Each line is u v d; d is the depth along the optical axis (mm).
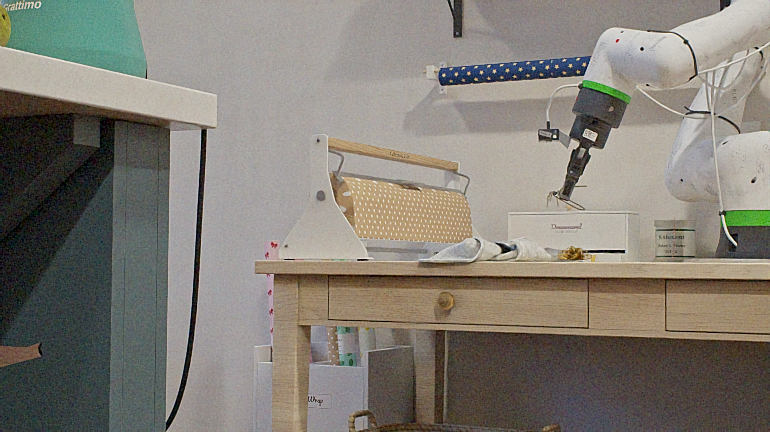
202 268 3513
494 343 3070
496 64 3001
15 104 1114
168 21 3608
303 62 3376
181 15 3586
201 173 1308
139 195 1243
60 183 1225
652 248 2888
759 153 2309
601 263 2123
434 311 2307
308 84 3366
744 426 2771
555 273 2163
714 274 2030
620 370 2913
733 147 2349
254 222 3433
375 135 3258
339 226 2441
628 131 2927
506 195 3071
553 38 3028
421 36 3204
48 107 1133
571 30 3006
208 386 3486
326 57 3341
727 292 2049
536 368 3014
